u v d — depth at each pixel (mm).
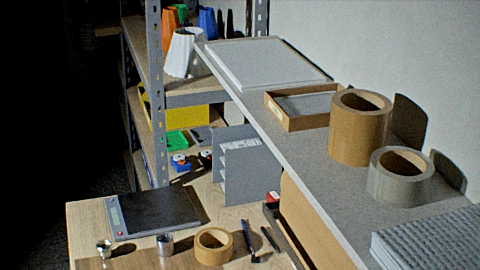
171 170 1759
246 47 1315
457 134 763
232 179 1473
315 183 795
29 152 3536
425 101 837
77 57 3458
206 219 1460
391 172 732
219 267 1284
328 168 833
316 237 931
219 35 1967
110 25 2311
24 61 3338
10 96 3415
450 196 759
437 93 801
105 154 3532
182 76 1585
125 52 2308
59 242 2689
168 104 1510
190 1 2292
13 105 3453
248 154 1451
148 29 1383
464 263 572
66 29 3340
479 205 685
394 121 942
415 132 879
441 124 802
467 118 734
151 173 1789
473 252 589
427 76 820
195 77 1589
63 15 3287
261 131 953
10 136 3550
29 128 3575
